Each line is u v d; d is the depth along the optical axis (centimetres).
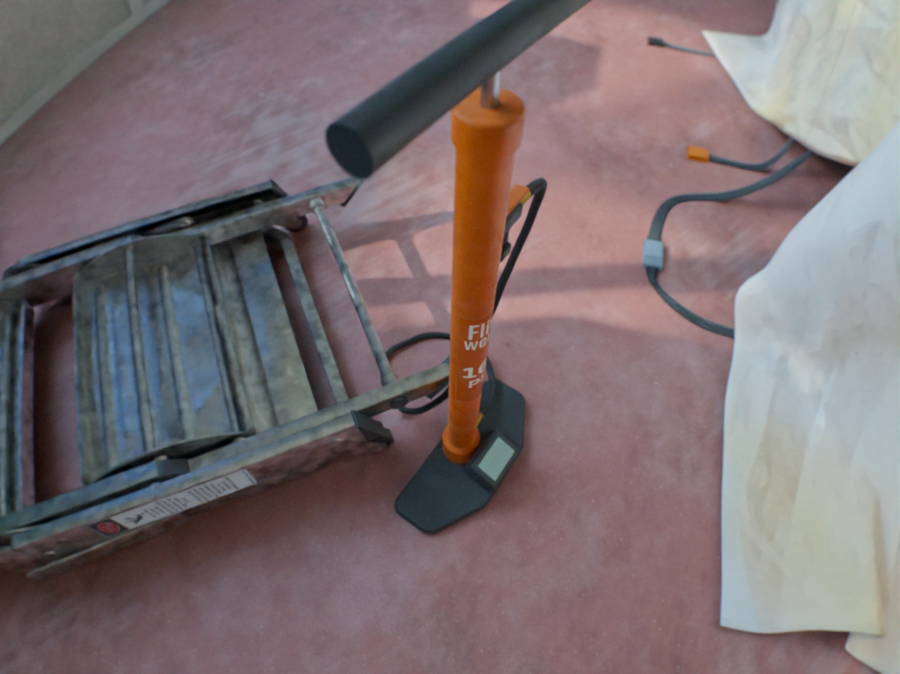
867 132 77.0
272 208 89.4
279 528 69.6
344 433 66.3
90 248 81.8
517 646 62.5
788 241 72.6
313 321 83.6
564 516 71.6
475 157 31.2
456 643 62.5
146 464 62.3
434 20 148.5
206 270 84.2
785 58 119.3
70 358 83.1
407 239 99.6
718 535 70.4
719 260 98.8
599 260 97.9
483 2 156.1
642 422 79.7
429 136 117.3
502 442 71.4
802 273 70.4
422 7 153.2
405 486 72.1
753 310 81.1
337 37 142.0
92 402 71.5
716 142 119.8
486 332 48.3
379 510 71.4
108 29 139.9
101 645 60.1
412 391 70.9
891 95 70.8
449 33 144.2
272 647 61.5
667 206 106.5
